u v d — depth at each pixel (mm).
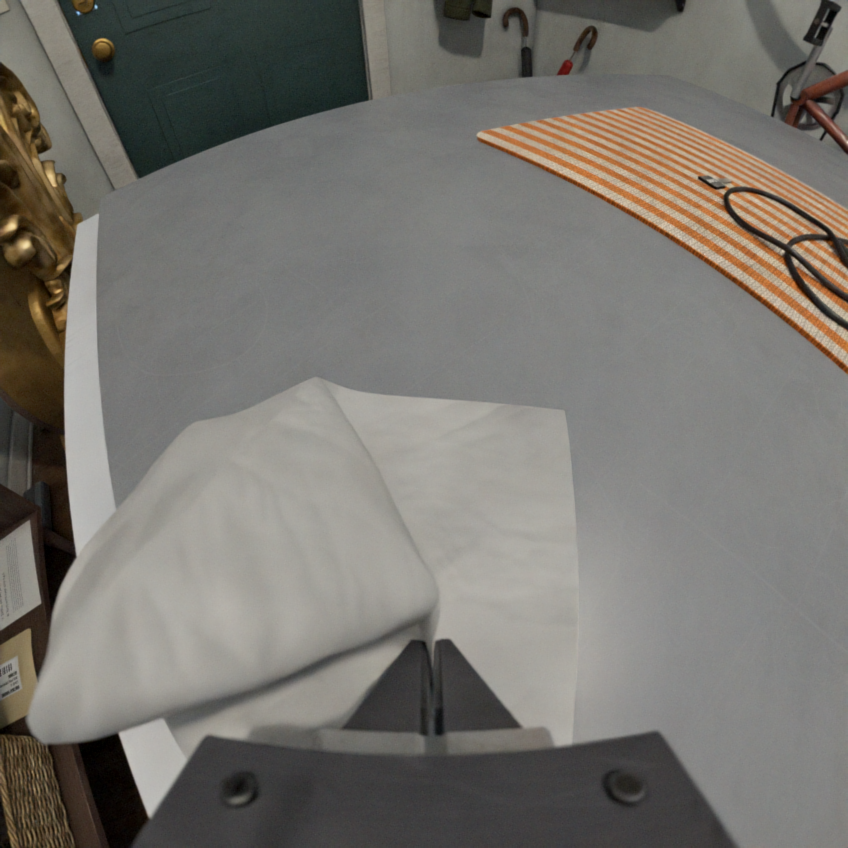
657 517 161
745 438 178
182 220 325
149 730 124
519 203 300
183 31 836
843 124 675
